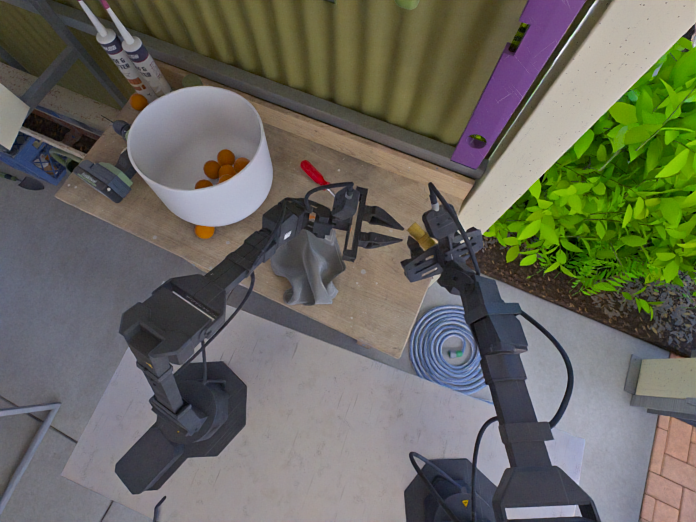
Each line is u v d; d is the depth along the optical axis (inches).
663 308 66.27
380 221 27.51
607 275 57.76
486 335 18.62
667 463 60.08
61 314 70.42
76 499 60.51
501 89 21.96
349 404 30.76
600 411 62.77
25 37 54.54
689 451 60.70
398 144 35.38
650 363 62.64
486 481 28.44
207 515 28.48
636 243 50.78
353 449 29.68
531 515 27.96
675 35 16.90
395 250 36.26
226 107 34.50
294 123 38.77
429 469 28.79
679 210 41.40
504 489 14.73
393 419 30.31
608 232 52.58
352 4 26.36
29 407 58.63
